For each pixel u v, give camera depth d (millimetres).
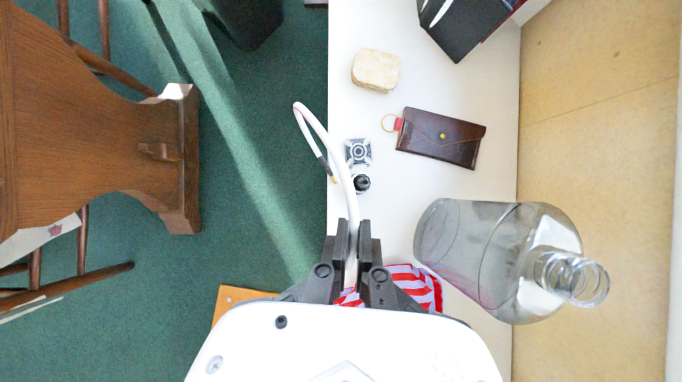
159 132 734
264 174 976
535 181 298
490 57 314
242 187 970
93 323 936
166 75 934
